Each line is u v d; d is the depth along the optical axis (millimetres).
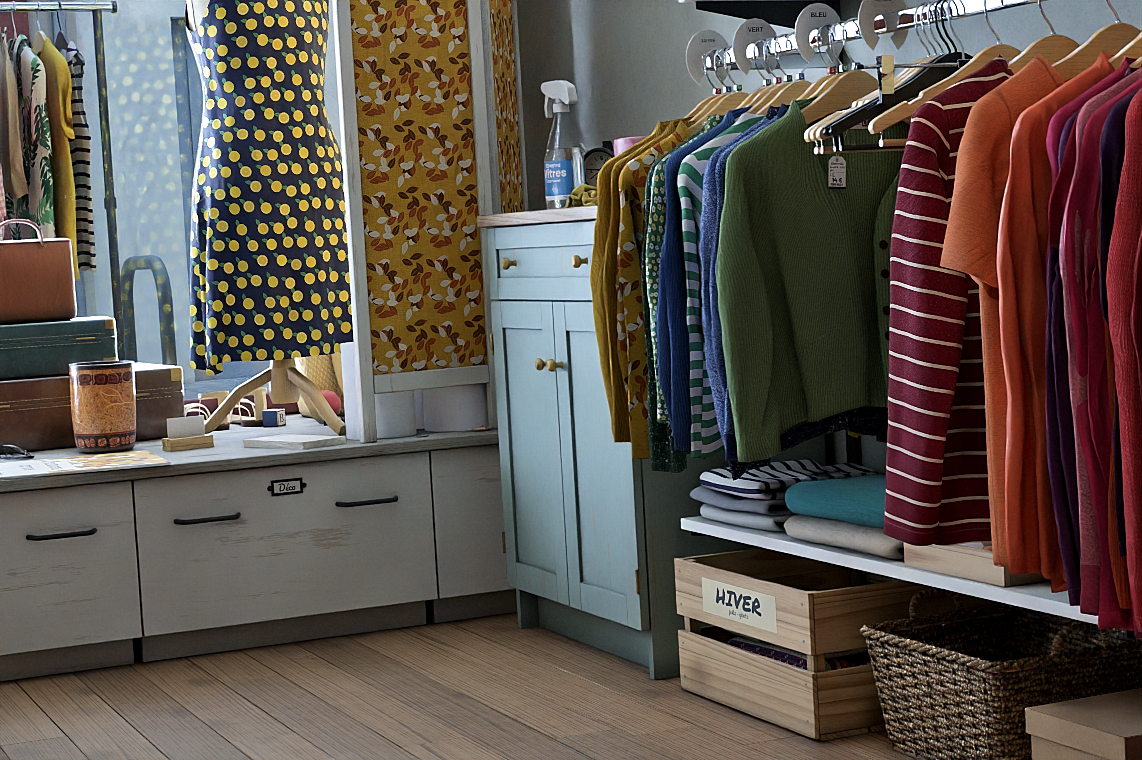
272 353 4519
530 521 4207
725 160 3159
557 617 4255
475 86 4452
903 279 2688
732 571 3691
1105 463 2387
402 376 4378
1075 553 2450
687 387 3321
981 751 2946
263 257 4505
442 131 4420
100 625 4105
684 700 3590
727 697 3507
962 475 2735
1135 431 2307
